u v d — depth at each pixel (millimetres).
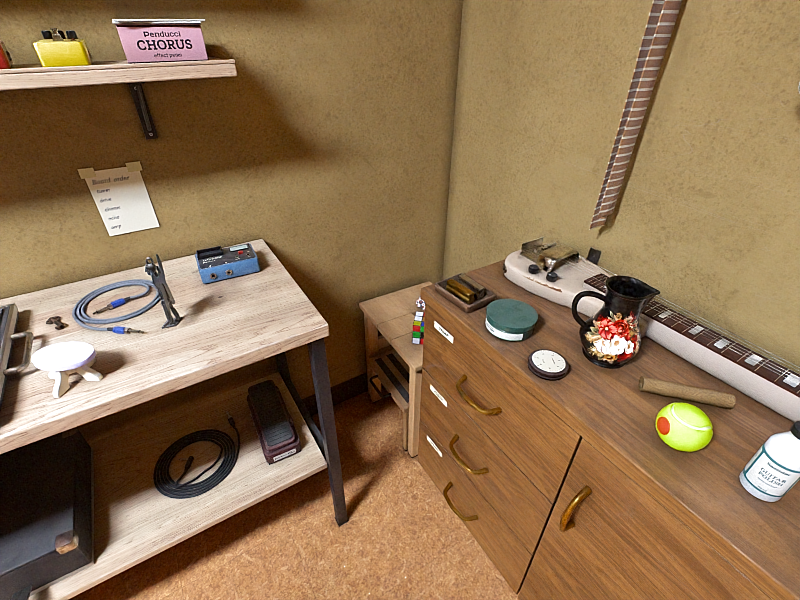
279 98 1010
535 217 1143
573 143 977
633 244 925
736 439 609
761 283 742
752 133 690
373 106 1146
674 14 697
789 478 499
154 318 849
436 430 1119
